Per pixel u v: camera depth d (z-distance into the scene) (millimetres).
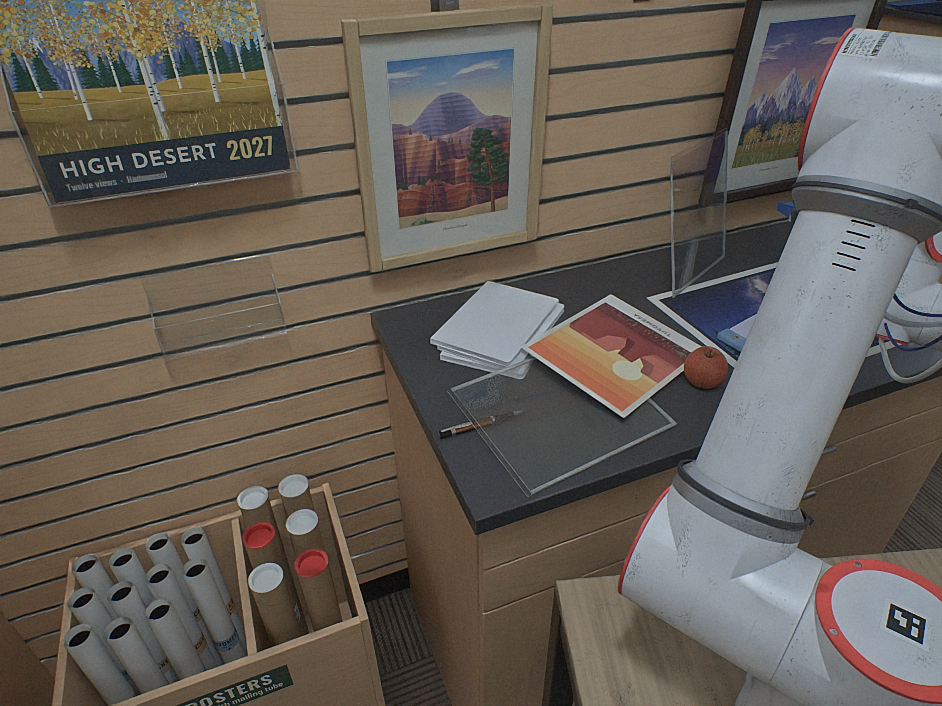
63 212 909
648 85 1154
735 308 1186
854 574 528
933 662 469
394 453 1428
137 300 1018
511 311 1125
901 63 476
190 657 1177
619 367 1019
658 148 1239
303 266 1093
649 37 1103
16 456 1086
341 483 1412
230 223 1006
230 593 1436
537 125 1068
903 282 799
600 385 979
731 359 1063
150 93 832
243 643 1429
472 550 921
